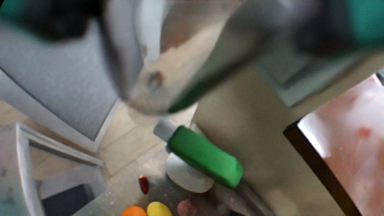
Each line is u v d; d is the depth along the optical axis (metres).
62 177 0.681
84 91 0.624
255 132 0.244
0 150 0.207
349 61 0.079
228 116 0.275
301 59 0.093
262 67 0.129
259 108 0.210
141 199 0.305
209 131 0.369
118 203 0.282
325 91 0.133
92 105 0.730
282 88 0.124
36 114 0.358
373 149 0.210
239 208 0.374
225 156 0.140
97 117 0.819
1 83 0.205
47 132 0.822
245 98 0.219
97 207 0.260
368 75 0.099
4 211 0.165
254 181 0.344
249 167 0.323
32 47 0.277
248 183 0.375
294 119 0.177
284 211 0.323
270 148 0.238
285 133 0.182
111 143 1.012
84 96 0.636
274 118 0.200
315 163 0.170
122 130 1.078
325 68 0.092
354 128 0.206
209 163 0.132
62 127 0.517
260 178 0.316
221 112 0.285
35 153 0.730
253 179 0.342
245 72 0.193
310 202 0.236
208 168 0.131
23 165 0.239
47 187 0.614
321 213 0.229
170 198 0.330
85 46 0.519
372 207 0.162
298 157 0.204
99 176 0.794
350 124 0.205
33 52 0.287
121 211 0.278
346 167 0.169
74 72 0.512
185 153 0.129
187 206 0.305
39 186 0.581
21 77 0.271
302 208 0.263
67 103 0.525
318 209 0.230
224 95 0.251
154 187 0.327
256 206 0.353
